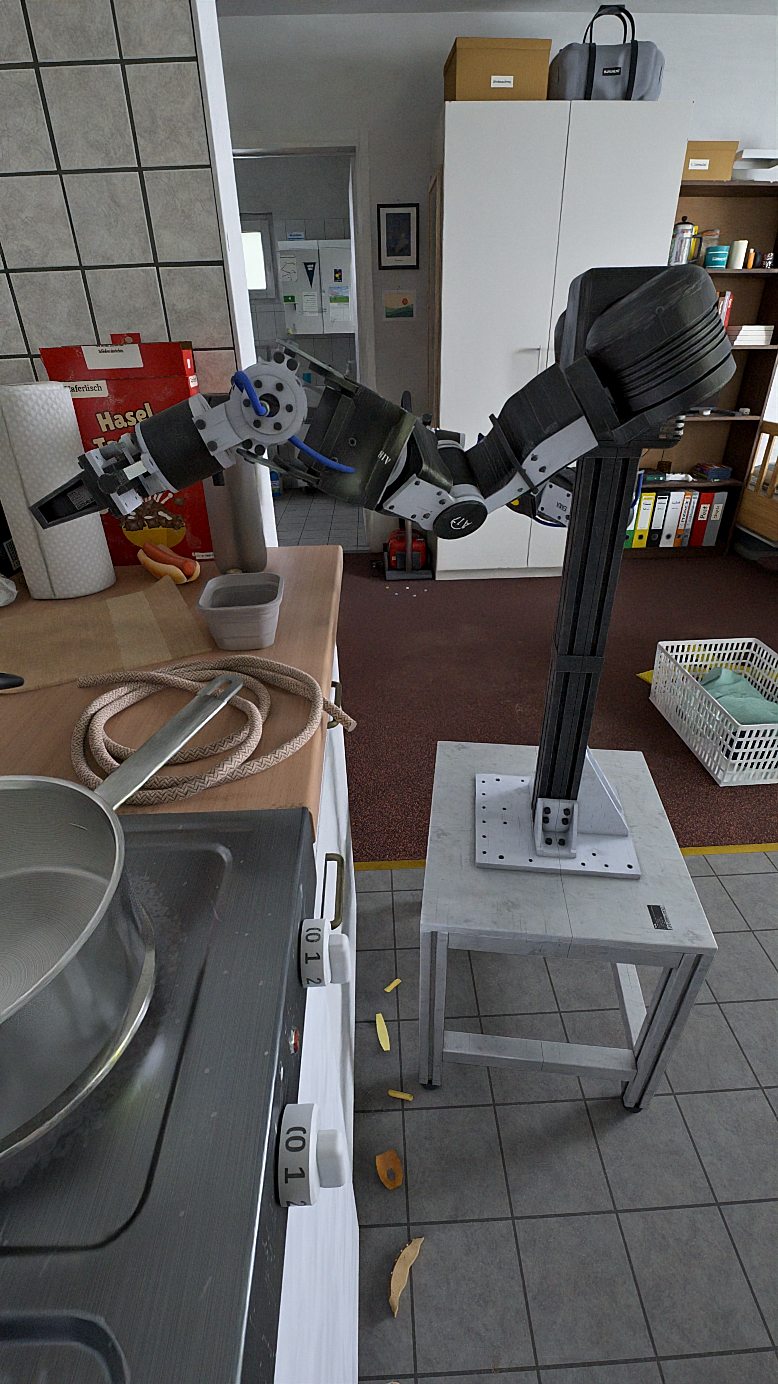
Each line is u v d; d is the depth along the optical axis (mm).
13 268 767
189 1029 286
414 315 3119
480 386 2795
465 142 2331
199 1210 224
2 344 811
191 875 373
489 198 2427
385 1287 849
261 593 696
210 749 477
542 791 932
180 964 319
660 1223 903
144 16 650
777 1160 968
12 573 868
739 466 3390
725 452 3519
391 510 553
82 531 763
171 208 742
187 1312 199
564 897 870
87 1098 262
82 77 674
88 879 337
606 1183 951
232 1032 284
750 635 2660
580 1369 771
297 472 482
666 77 2667
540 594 3126
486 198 2427
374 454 501
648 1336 796
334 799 827
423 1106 1057
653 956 817
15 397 663
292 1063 312
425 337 3188
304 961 345
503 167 2376
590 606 766
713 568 3417
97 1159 241
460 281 2576
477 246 2512
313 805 438
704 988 1235
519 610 2952
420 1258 876
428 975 898
